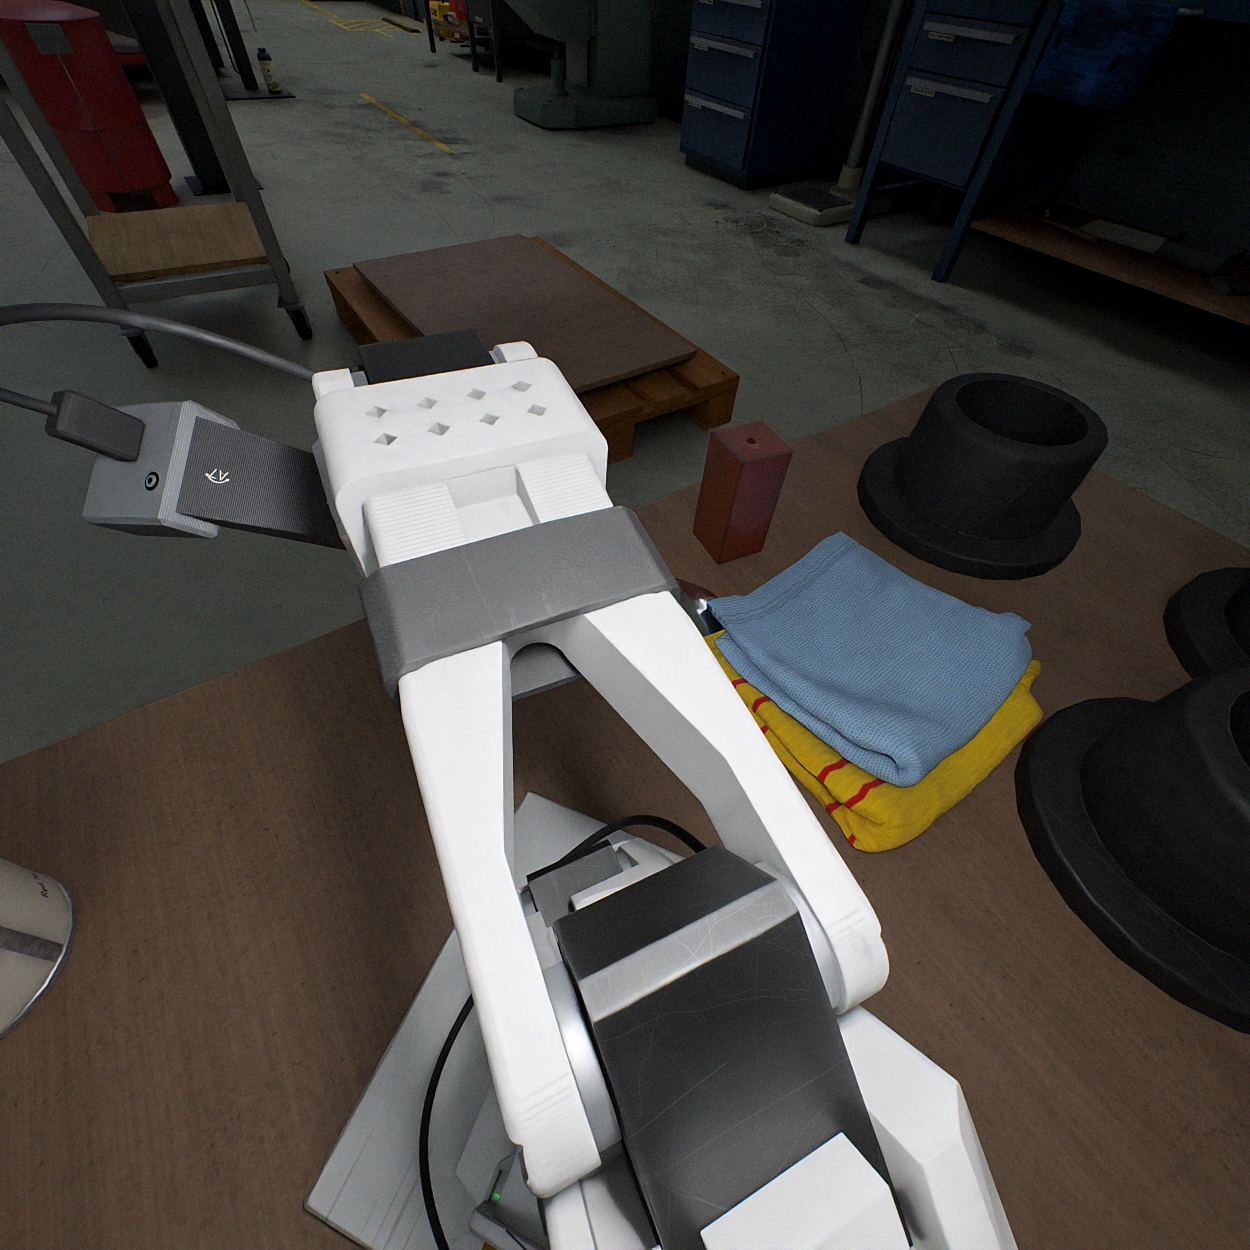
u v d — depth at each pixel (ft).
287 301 5.915
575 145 12.038
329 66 15.914
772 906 0.241
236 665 3.656
